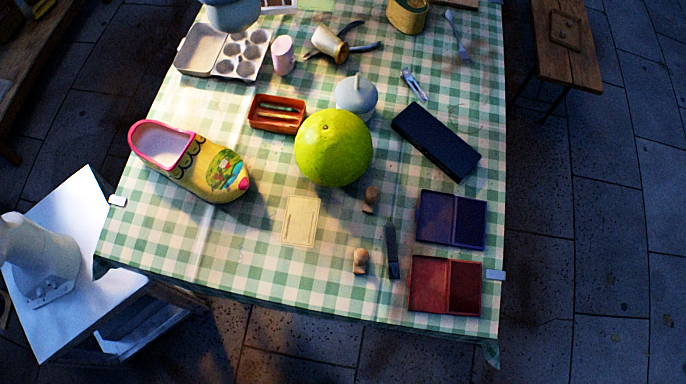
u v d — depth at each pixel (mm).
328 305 727
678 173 1724
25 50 1558
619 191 1662
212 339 1342
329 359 1338
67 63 1826
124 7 2000
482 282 756
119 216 774
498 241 792
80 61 1832
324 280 746
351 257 767
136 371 1264
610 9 2202
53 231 913
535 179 1665
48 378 1208
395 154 863
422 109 882
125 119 1694
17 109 1499
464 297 730
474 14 1058
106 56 1847
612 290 1470
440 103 924
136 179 810
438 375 1328
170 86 912
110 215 773
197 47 962
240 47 937
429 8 1056
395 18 990
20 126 1658
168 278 748
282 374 1308
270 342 1351
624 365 1338
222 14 529
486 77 965
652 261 1526
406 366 1338
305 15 1022
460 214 799
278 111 893
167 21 1952
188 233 769
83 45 1879
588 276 1494
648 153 1760
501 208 822
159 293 982
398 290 744
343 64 958
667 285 1480
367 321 733
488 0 1088
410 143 872
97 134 1658
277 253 763
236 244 766
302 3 1040
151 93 1758
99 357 1054
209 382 1278
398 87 937
